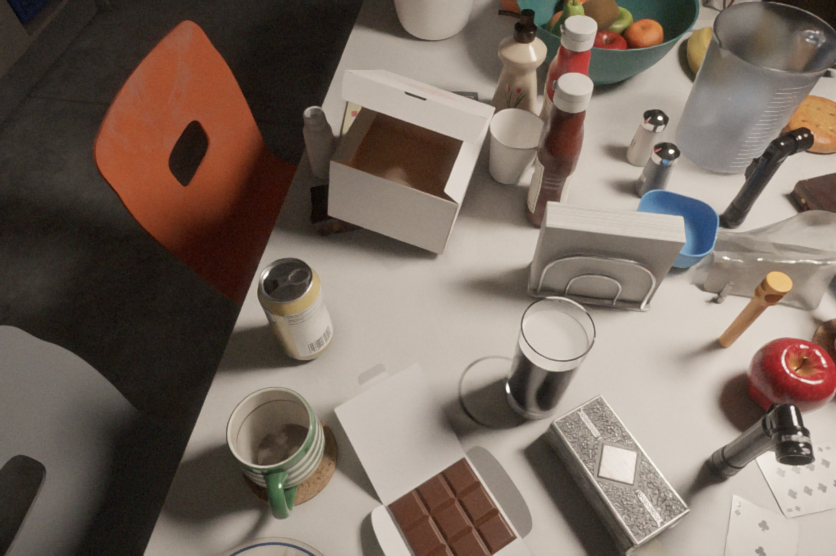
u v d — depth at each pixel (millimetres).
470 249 764
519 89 834
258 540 550
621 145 872
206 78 1030
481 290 728
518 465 604
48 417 721
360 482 596
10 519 1277
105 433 802
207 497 589
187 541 566
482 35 1034
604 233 615
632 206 803
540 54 794
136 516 838
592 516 575
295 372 667
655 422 629
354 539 566
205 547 563
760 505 579
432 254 760
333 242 773
